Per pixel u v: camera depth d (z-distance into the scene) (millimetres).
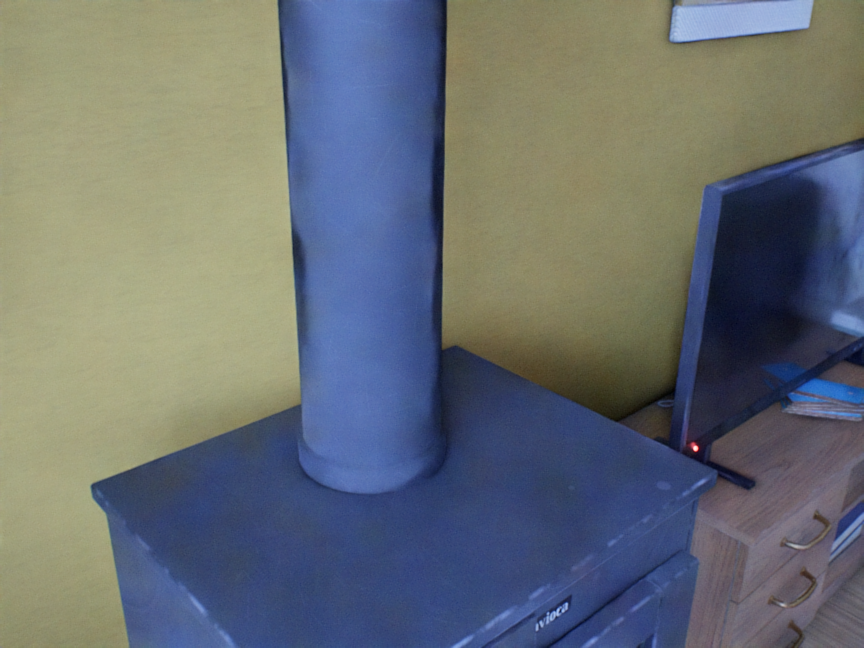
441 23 741
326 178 754
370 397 836
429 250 808
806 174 1567
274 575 763
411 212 776
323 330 820
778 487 1621
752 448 1745
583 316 1651
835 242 1750
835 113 2100
